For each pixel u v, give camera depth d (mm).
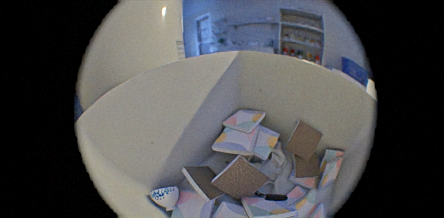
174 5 150
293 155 270
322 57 889
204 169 256
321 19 578
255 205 138
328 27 621
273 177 229
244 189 194
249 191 193
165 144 183
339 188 88
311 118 238
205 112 258
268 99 319
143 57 140
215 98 273
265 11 1227
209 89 246
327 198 103
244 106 396
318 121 223
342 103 147
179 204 158
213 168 291
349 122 135
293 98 260
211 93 256
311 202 111
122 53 96
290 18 1041
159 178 177
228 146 233
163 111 165
